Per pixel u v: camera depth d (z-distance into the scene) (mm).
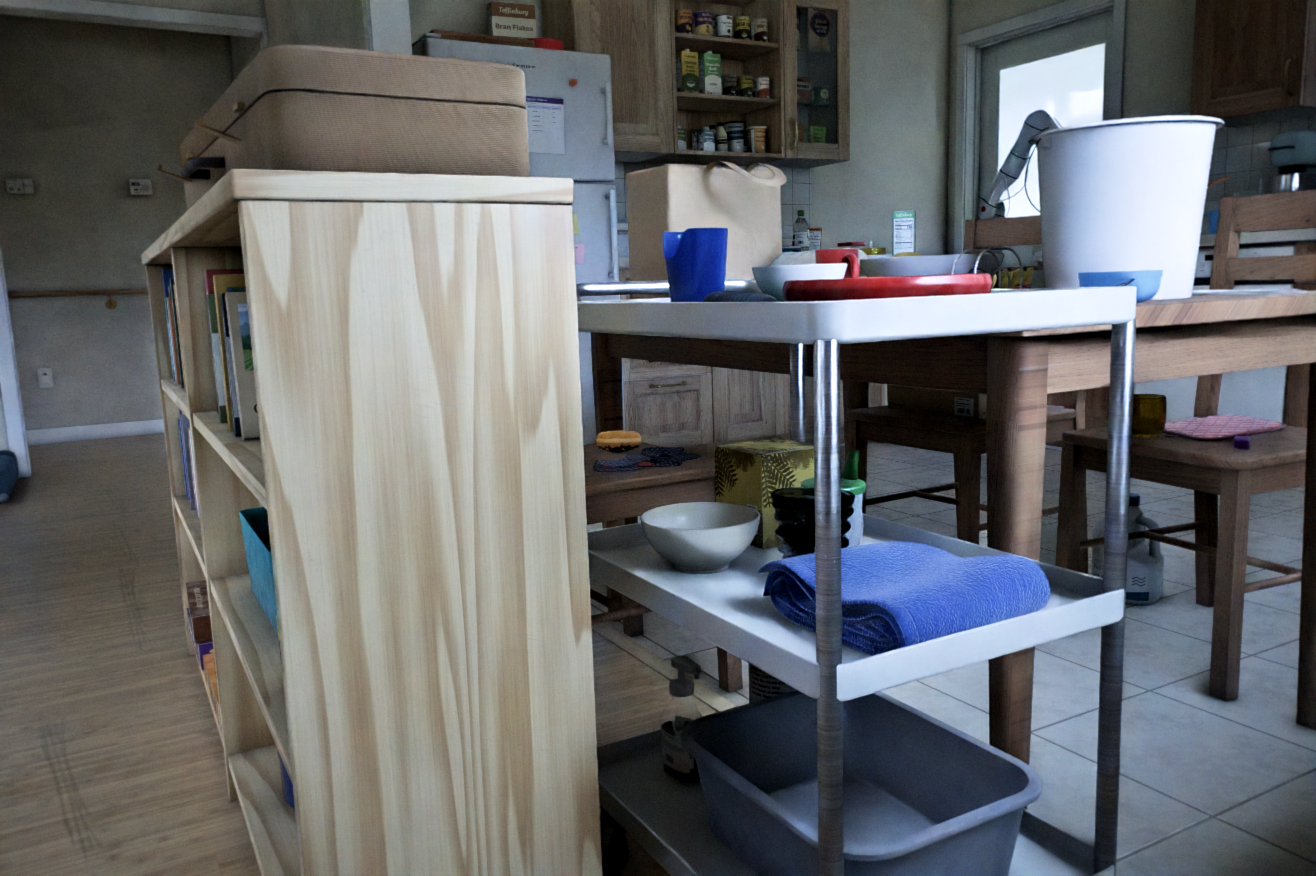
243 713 1601
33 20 5604
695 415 4339
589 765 1025
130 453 5363
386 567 896
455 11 4199
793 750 1305
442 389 903
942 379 1395
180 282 1485
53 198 5744
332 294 846
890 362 1483
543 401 952
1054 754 1677
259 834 1358
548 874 1016
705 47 4587
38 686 2129
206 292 1441
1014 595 972
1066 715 1822
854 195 5348
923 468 4209
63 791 1667
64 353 5857
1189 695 1893
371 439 876
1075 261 1557
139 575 2962
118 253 5932
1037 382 1277
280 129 880
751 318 877
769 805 1036
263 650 1230
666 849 1131
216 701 1689
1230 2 3895
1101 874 1056
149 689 2089
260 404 829
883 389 4843
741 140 4666
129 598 2736
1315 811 1482
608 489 1781
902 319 831
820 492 823
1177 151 1475
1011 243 2704
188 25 4822
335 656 883
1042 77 5187
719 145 4584
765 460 1309
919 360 1430
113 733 1883
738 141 4658
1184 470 1915
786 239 5139
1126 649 2130
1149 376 1411
